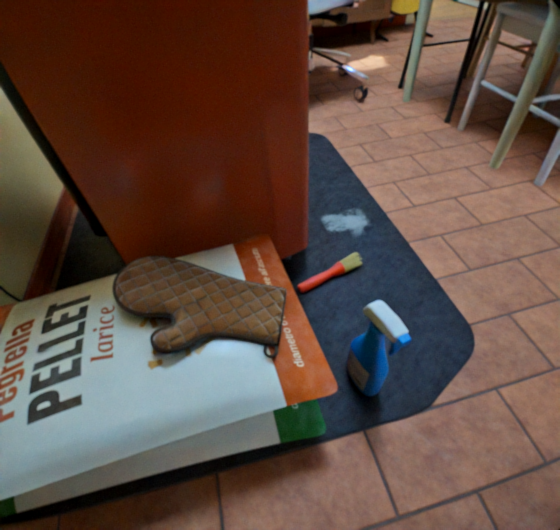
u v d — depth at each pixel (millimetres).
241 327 516
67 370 489
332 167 1253
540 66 908
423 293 830
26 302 641
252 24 471
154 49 465
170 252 756
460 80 1309
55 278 978
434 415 638
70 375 484
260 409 484
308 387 498
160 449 543
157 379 478
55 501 531
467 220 1003
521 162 1189
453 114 1484
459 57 1997
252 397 481
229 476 597
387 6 2099
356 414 648
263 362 505
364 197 1113
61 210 1118
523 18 969
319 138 1415
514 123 1044
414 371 696
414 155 1274
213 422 474
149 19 438
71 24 421
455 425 622
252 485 584
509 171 1157
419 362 709
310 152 1341
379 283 862
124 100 504
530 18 946
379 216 1041
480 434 608
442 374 687
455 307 794
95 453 446
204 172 628
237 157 622
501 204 1041
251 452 617
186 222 705
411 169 1211
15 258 843
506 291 817
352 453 606
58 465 439
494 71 1806
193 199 667
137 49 460
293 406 593
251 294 562
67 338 530
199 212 694
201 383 478
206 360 496
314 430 575
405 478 572
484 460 579
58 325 554
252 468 603
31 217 954
